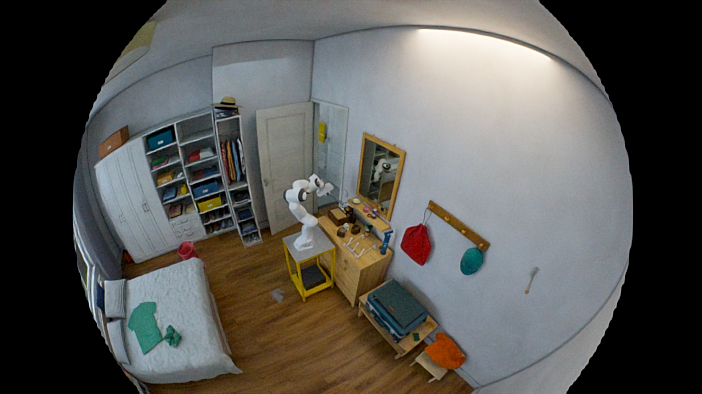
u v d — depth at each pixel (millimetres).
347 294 2530
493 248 1259
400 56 1372
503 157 1038
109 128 1211
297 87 2568
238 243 3197
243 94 2186
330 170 4873
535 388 552
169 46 781
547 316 872
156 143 1844
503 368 1211
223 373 1375
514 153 965
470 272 1417
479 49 852
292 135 2795
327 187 2290
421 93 1377
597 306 432
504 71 797
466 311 1576
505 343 1215
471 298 1508
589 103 368
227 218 3511
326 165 5079
